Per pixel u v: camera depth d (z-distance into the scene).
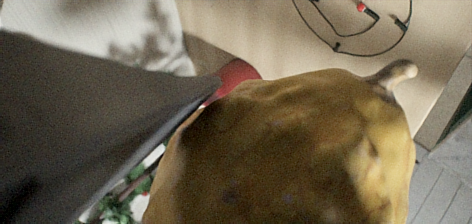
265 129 0.075
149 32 0.818
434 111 1.448
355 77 0.087
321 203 0.068
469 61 1.173
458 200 1.474
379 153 0.076
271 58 0.696
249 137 0.076
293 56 0.640
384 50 0.477
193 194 0.078
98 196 0.071
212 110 0.084
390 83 0.086
